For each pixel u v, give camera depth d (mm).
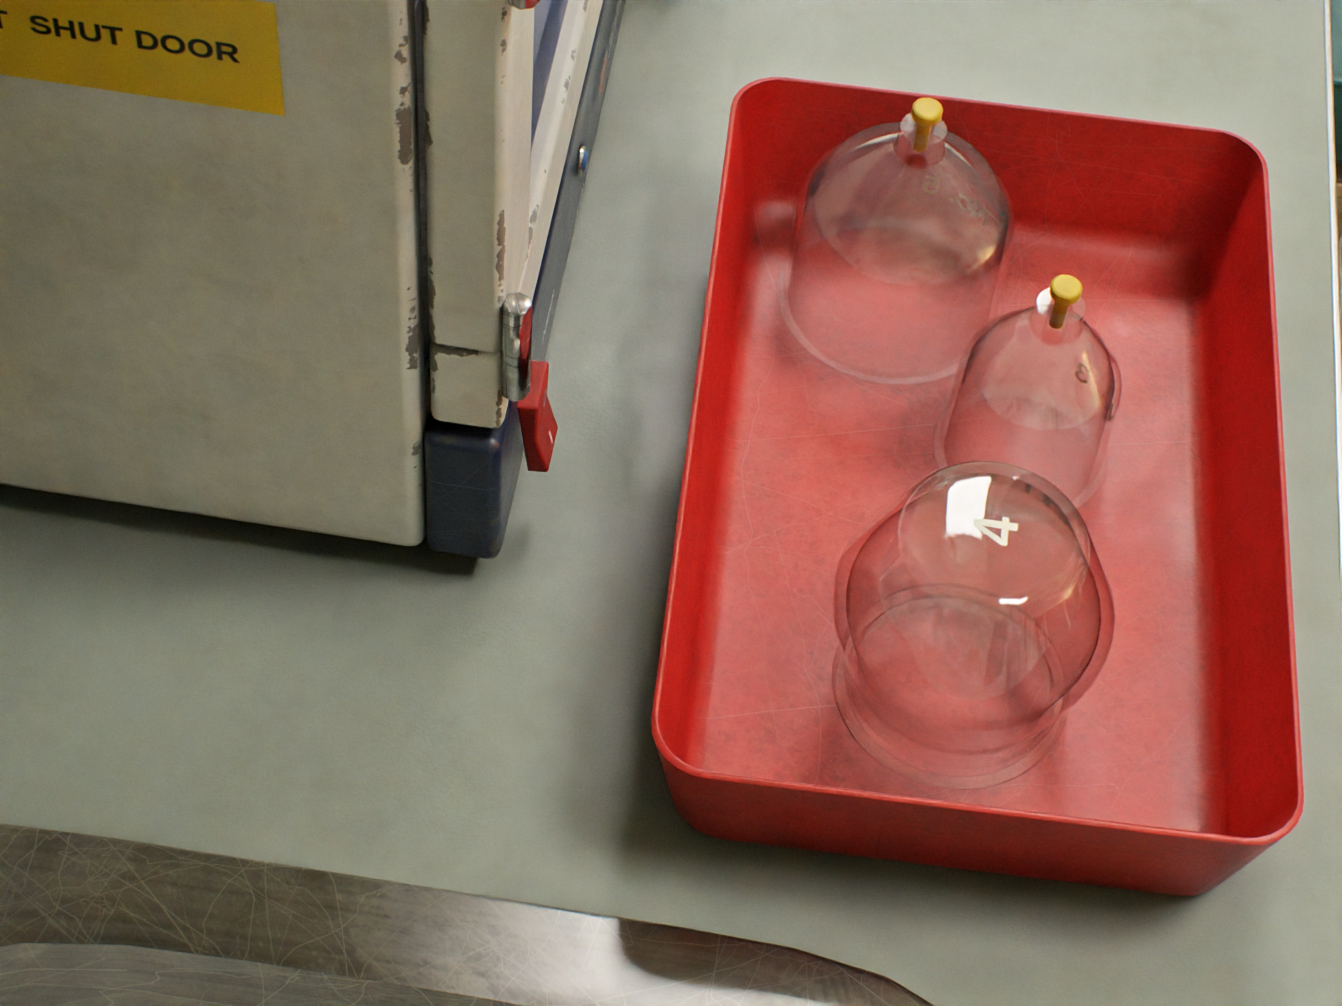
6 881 651
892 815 638
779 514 740
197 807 671
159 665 697
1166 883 660
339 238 609
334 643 705
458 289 621
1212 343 784
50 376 670
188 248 620
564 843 671
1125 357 786
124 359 659
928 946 660
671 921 659
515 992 641
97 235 620
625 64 855
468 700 697
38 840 659
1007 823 634
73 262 630
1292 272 816
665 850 672
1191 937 666
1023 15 883
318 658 702
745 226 803
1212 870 647
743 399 766
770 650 711
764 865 671
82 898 649
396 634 708
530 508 738
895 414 766
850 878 670
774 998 645
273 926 648
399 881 661
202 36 559
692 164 828
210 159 592
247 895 653
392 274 617
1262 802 659
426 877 662
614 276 796
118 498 712
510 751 687
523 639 710
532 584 722
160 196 605
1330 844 686
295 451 682
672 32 866
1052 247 813
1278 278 814
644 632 714
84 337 654
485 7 544
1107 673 713
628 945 652
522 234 641
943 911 666
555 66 707
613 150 830
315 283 623
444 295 623
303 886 656
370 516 701
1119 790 690
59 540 720
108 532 723
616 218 811
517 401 693
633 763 688
